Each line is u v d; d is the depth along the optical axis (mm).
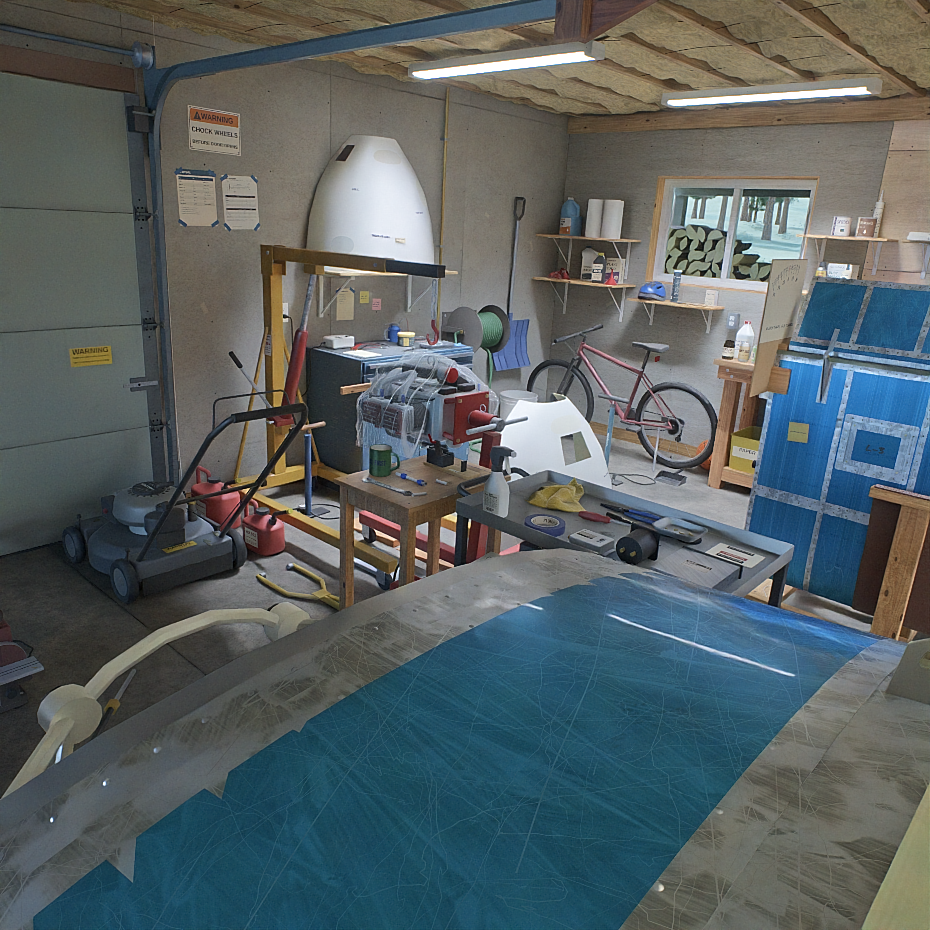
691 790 411
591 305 6293
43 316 3513
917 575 2753
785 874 355
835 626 695
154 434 4061
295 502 4567
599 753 446
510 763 439
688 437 5928
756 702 496
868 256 4839
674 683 522
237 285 4264
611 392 6323
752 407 5368
